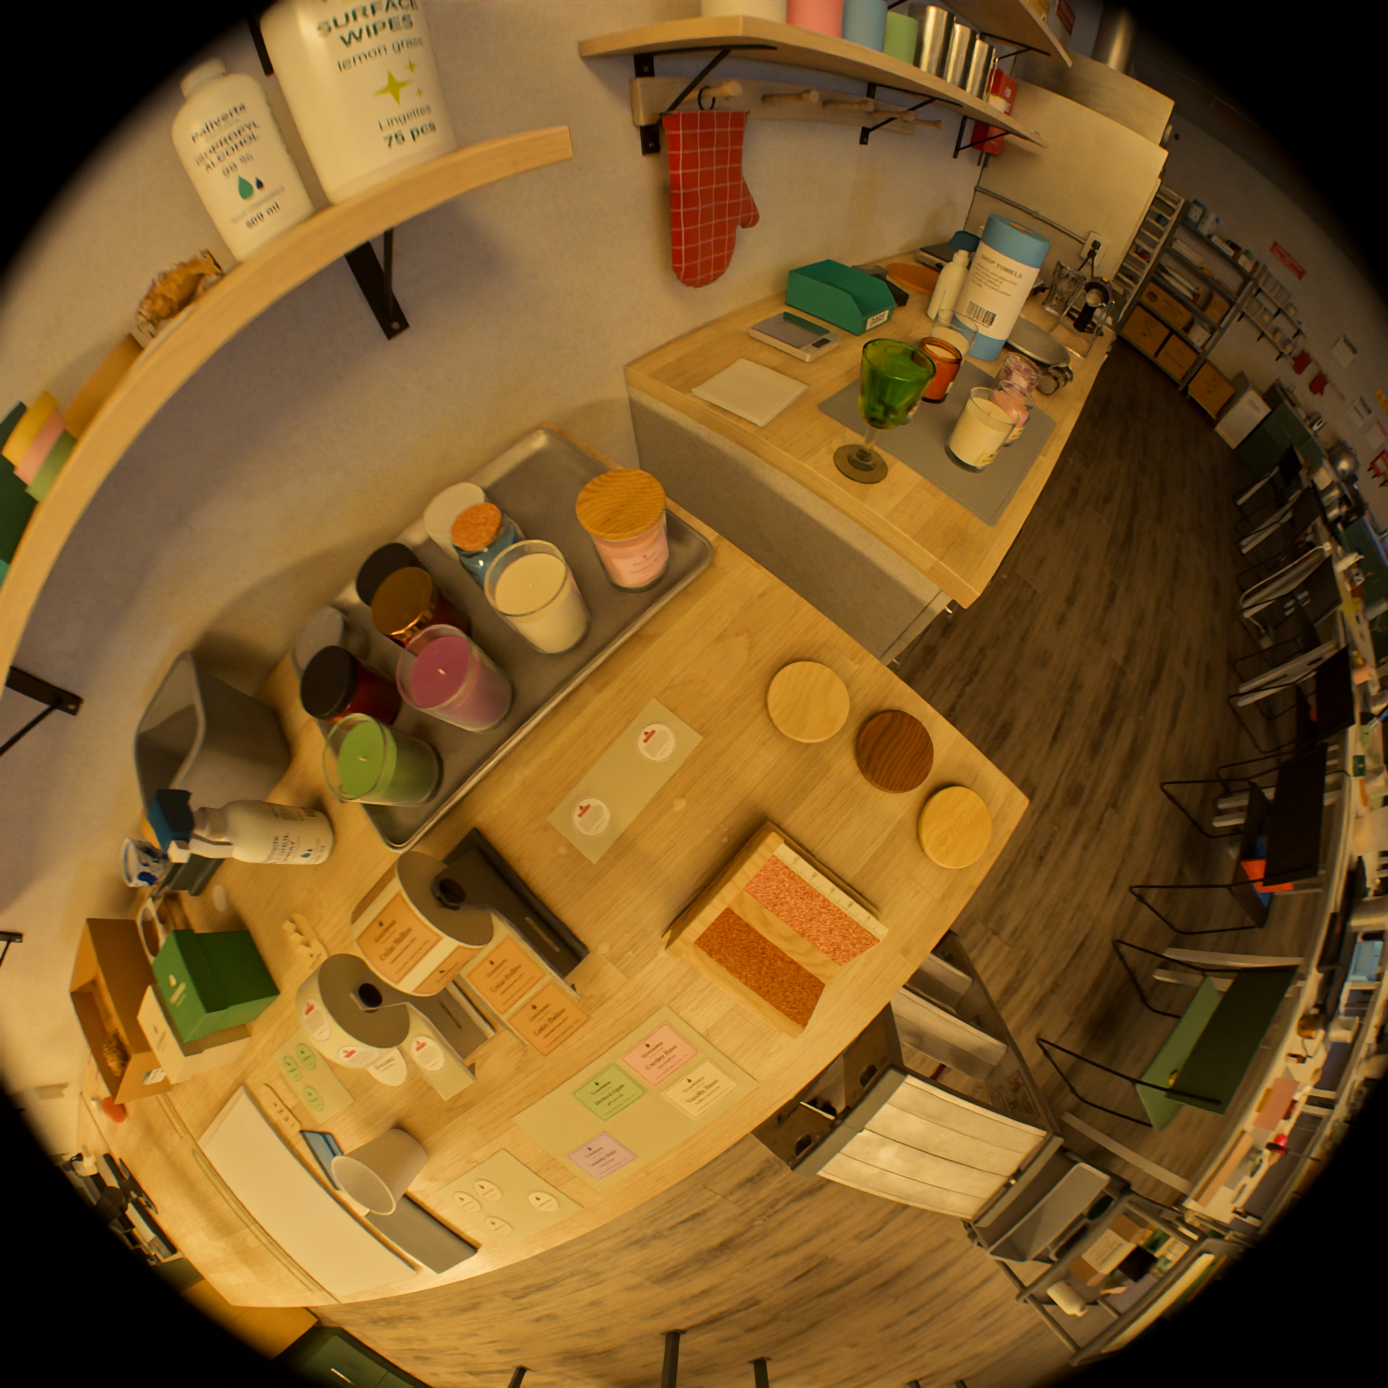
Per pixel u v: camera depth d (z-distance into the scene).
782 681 0.420
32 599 0.062
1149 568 1.519
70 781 0.209
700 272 0.487
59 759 0.189
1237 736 1.214
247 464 0.297
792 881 0.338
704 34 0.118
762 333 0.615
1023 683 1.353
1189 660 1.355
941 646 1.406
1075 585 1.483
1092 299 0.541
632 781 0.408
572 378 0.569
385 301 0.280
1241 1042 0.287
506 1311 0.509
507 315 0.418
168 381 0.089
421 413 0.436
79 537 0.155
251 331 0.210
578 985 0.347
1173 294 1.729
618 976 0.350
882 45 0.152
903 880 0.369
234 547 0.337
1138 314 2.071
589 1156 0.280
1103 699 1.319
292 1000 0.320
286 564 0.412
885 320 0.661
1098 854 1.136
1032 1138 0.335
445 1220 0.228
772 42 0.126
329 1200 0.203
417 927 0.231
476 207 0.278
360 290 0.269
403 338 0.347
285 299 0.215
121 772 0.292
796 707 0.412
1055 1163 0.505
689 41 0.134
